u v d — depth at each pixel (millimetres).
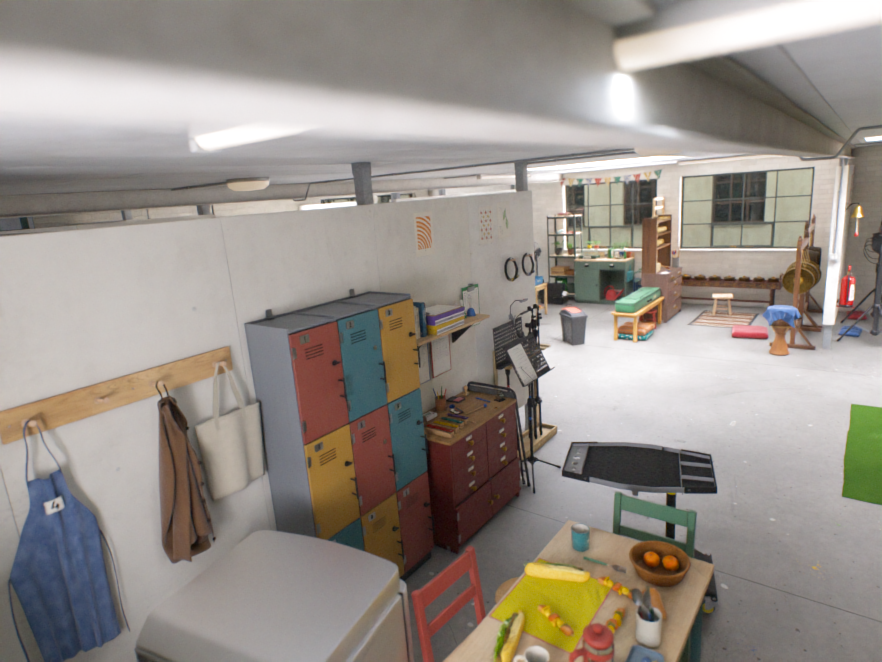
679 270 9486
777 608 3041
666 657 1899
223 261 2669
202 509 2497
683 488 2904
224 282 2682
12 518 2072
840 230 6832
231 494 2809
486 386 4287
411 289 3802
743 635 2882
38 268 2073
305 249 3054
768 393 5956
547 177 10762
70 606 2207
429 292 3963
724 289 9966
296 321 2800
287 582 2066
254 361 2806
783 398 5798
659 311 9037
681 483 2948
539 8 591
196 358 2579
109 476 2335
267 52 335
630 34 747
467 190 12704
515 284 4937
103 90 246
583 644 1795
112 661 2407
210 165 2764
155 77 232
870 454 4555
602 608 2138
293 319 2854
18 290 2029
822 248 8965
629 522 3902
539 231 11866
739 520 3831
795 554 3454
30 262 2052
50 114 292
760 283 9255
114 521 2366
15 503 2076
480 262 4458
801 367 6650
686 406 5781
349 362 2902
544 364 4521
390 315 3124
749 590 3187
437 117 415
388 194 12258
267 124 386
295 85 286
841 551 3450
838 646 2773
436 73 464
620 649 1945
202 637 1840
